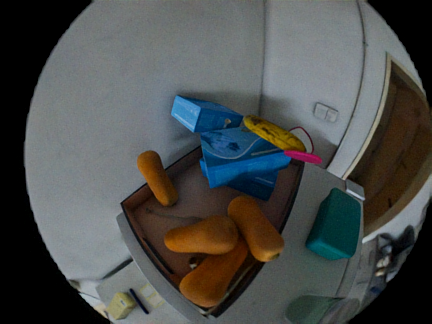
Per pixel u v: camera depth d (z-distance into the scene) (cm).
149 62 17.3
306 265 12.8
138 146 24.6
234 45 32.9
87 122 11.4
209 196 26.2
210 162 18.9
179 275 12.0
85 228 11.4
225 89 41.4
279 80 55.1
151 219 20.1
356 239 9.1
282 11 26.0
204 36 23.0
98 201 16.8
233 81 42.7
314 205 23.5
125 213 16.2
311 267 12.1
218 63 32.7
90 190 14.5
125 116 19.0
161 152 31.4
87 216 13.0
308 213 22.1
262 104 70.5
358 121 35.2
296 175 30.7
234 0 18.0
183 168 31.5
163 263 12.8
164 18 12.0
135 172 26.0
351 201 15.8
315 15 17.8
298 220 21.2
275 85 58.3
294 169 32.7
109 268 15.8
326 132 52.0
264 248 10.8
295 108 58.2
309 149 20.4
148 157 20.5
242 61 40.7
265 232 12.7
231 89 44.0
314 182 29.2
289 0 17.8
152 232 17.9
